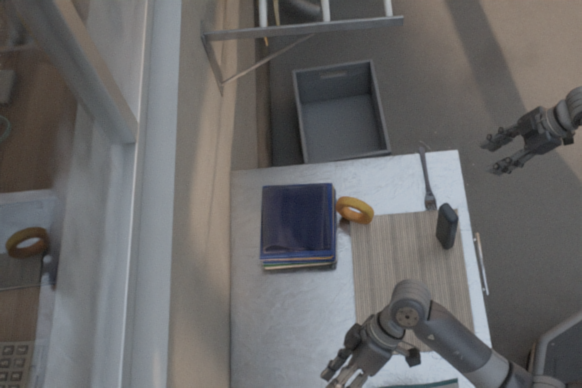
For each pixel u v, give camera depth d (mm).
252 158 2242
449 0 3197
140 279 1160
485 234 2665
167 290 1152
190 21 1505
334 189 1752
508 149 2838
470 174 2784
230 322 1626
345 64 2755
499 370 1285
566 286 2573
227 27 1989
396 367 1582
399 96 2952
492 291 2561
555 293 2560
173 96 1328
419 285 1274
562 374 2169
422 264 1691
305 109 2908
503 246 2643
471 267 1694
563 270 2601
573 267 2607
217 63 1779
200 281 1373
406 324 1250
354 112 2903
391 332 1264
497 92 2966
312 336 1612
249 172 1807
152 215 1214
